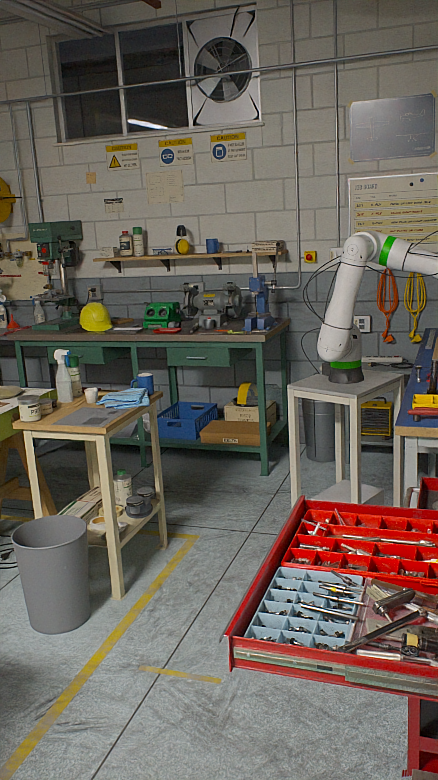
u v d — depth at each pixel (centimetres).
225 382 495.6
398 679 105.9
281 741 217.3
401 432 223.4
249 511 384.0
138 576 321.9
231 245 468.5
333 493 321.9
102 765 212.0
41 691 247.1
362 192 431.5
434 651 114.3
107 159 481.6
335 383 301.5
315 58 421.9
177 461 468.2
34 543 294.8
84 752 217.6
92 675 254.1
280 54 427.8
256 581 130.4
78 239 504.8
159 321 449.8
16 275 525.8
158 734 223.3
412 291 434.7
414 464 227.5
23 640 277.9
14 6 382.8
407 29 401.7
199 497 406.9
